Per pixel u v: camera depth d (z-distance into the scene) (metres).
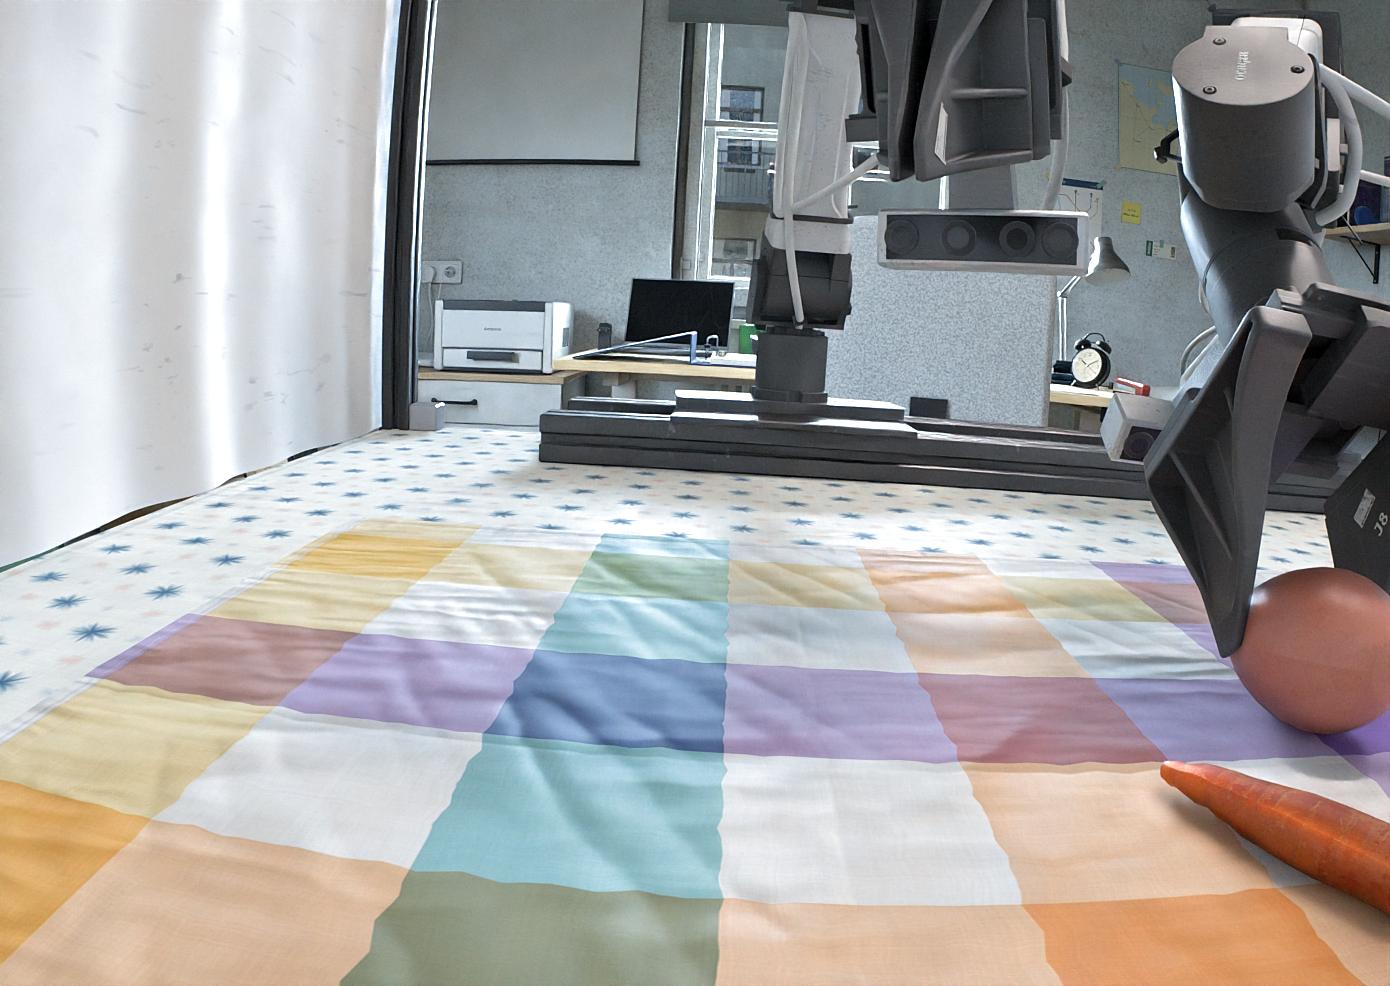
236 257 0.584
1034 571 0.471
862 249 1.359
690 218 2.990
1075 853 0.205
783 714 0.285
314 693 0.274
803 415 0.754
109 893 0.161
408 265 0.841
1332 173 0.320
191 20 0.467
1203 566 0.305
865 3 0.282
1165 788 0.236
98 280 0.434
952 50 0.234
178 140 0.483
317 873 0.183
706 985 0.159
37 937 0.142
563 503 0.582
